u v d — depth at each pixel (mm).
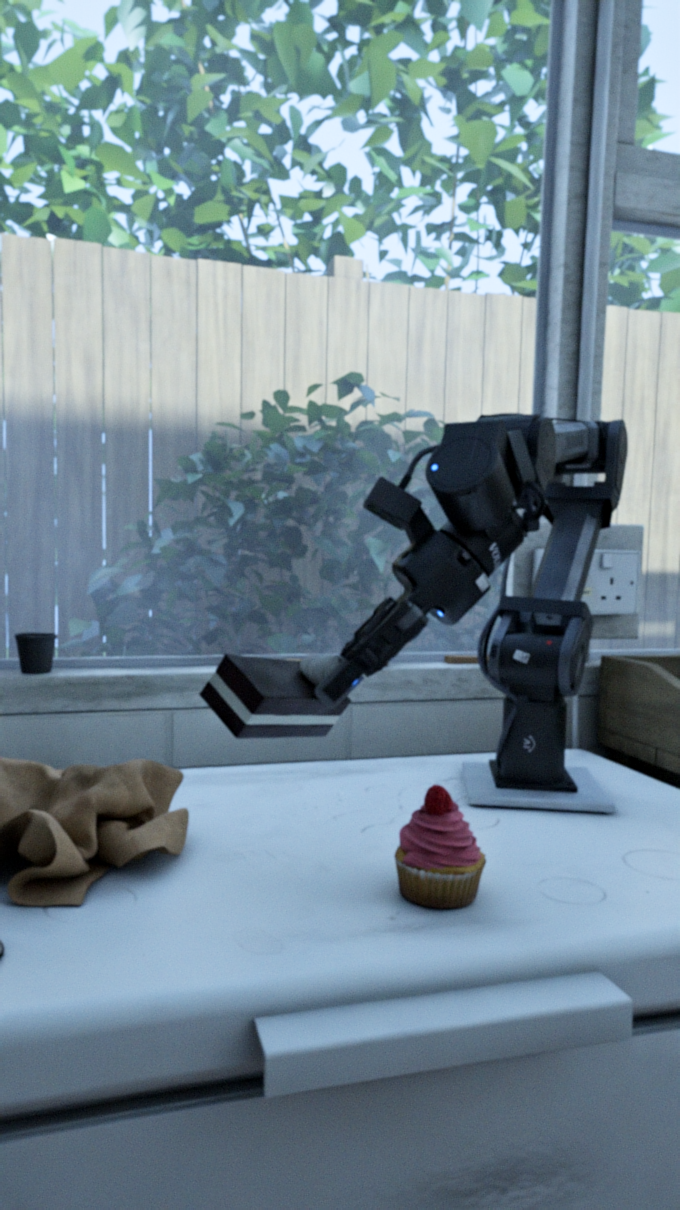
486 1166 519
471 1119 513
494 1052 470
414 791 849
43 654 958
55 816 623
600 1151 542
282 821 746
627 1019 493
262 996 467
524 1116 524
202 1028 457
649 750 1039
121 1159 454
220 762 1016
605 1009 489
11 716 944
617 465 930
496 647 844
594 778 874
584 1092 535
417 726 1085
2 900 572
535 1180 529
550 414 1138
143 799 643
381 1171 499
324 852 672
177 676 994
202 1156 467
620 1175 547
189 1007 456
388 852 675
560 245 1116
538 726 824
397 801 814
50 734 957
